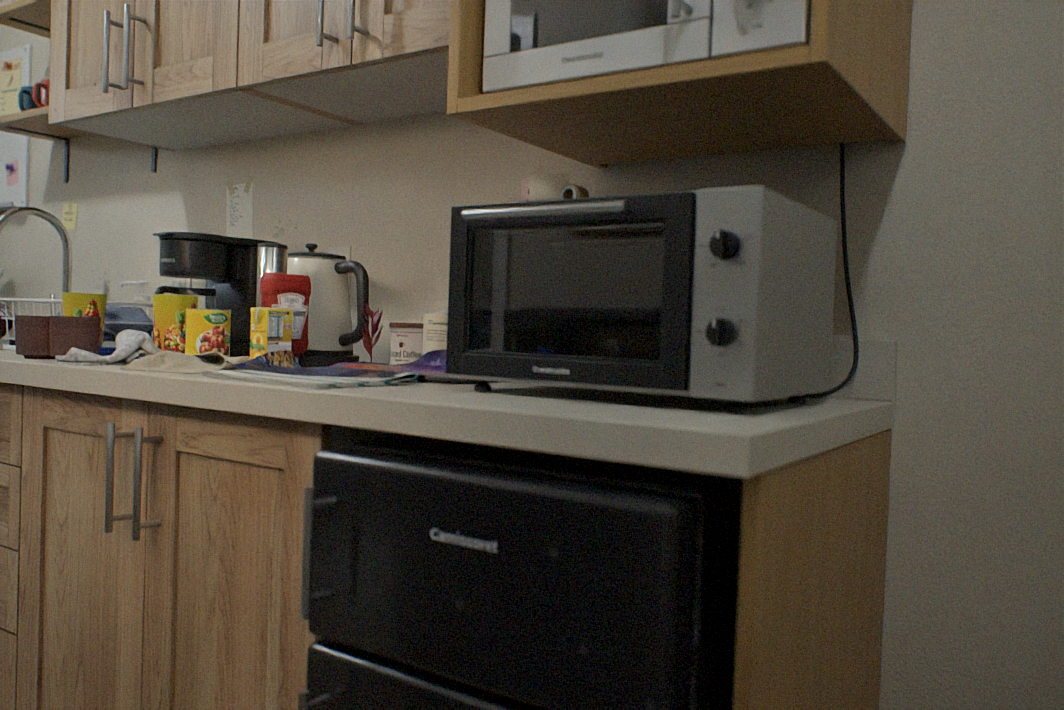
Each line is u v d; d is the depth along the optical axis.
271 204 2.048
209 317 1.520
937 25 1.245
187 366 1.394
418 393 1.096
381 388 1.159
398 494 0.965
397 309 1.825
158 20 1.768
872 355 1.278
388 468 0.975
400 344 1.593
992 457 1.206
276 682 1.177
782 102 1.075
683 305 0.970
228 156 2.137
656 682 0.790
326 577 1.029
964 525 1.226
